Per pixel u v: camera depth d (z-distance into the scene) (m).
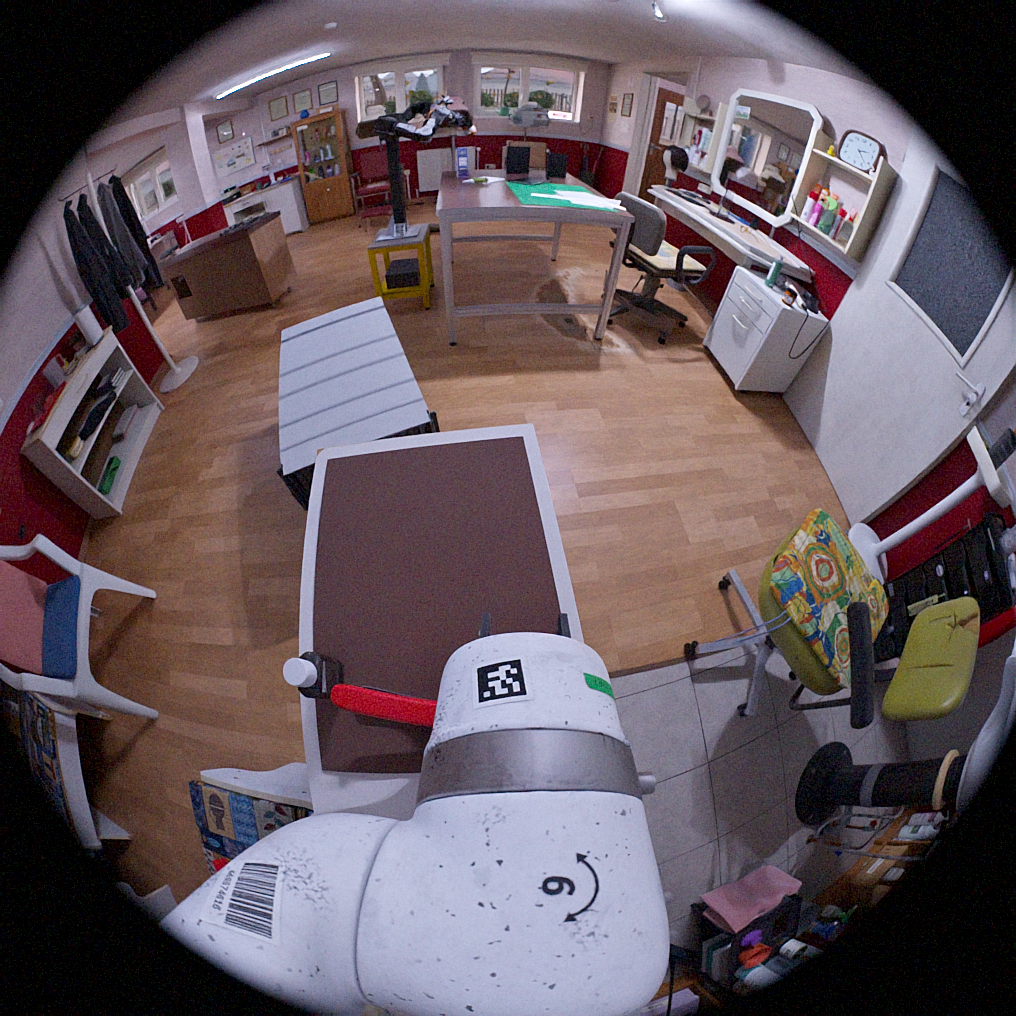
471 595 0.367
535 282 2.244
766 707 0.939
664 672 1.032
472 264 2.386
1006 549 0.305
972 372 0.468
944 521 0.761
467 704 0.115
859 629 0.460
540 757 0.081
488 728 0.093
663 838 0.725
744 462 1.499
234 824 0.384
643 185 3.605
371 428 0.934
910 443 0.906
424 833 0.067
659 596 1.169
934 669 0.332
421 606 0.358
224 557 1.156
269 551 1.188
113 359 1.123
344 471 0.439
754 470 1.478
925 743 0.560
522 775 0.076
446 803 0.074
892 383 0.957
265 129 2.013
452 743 0.093
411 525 0.405
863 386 1.148
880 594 0.627
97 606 0.925
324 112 2.023
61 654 0.445
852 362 1.185
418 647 0.336
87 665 0.516
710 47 0.713
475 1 0.596
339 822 0.066
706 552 1.258
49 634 0.455
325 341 1.151
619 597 1.167
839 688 0.562
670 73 1.396
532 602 0.365
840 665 0.559
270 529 1.235
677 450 1.508
